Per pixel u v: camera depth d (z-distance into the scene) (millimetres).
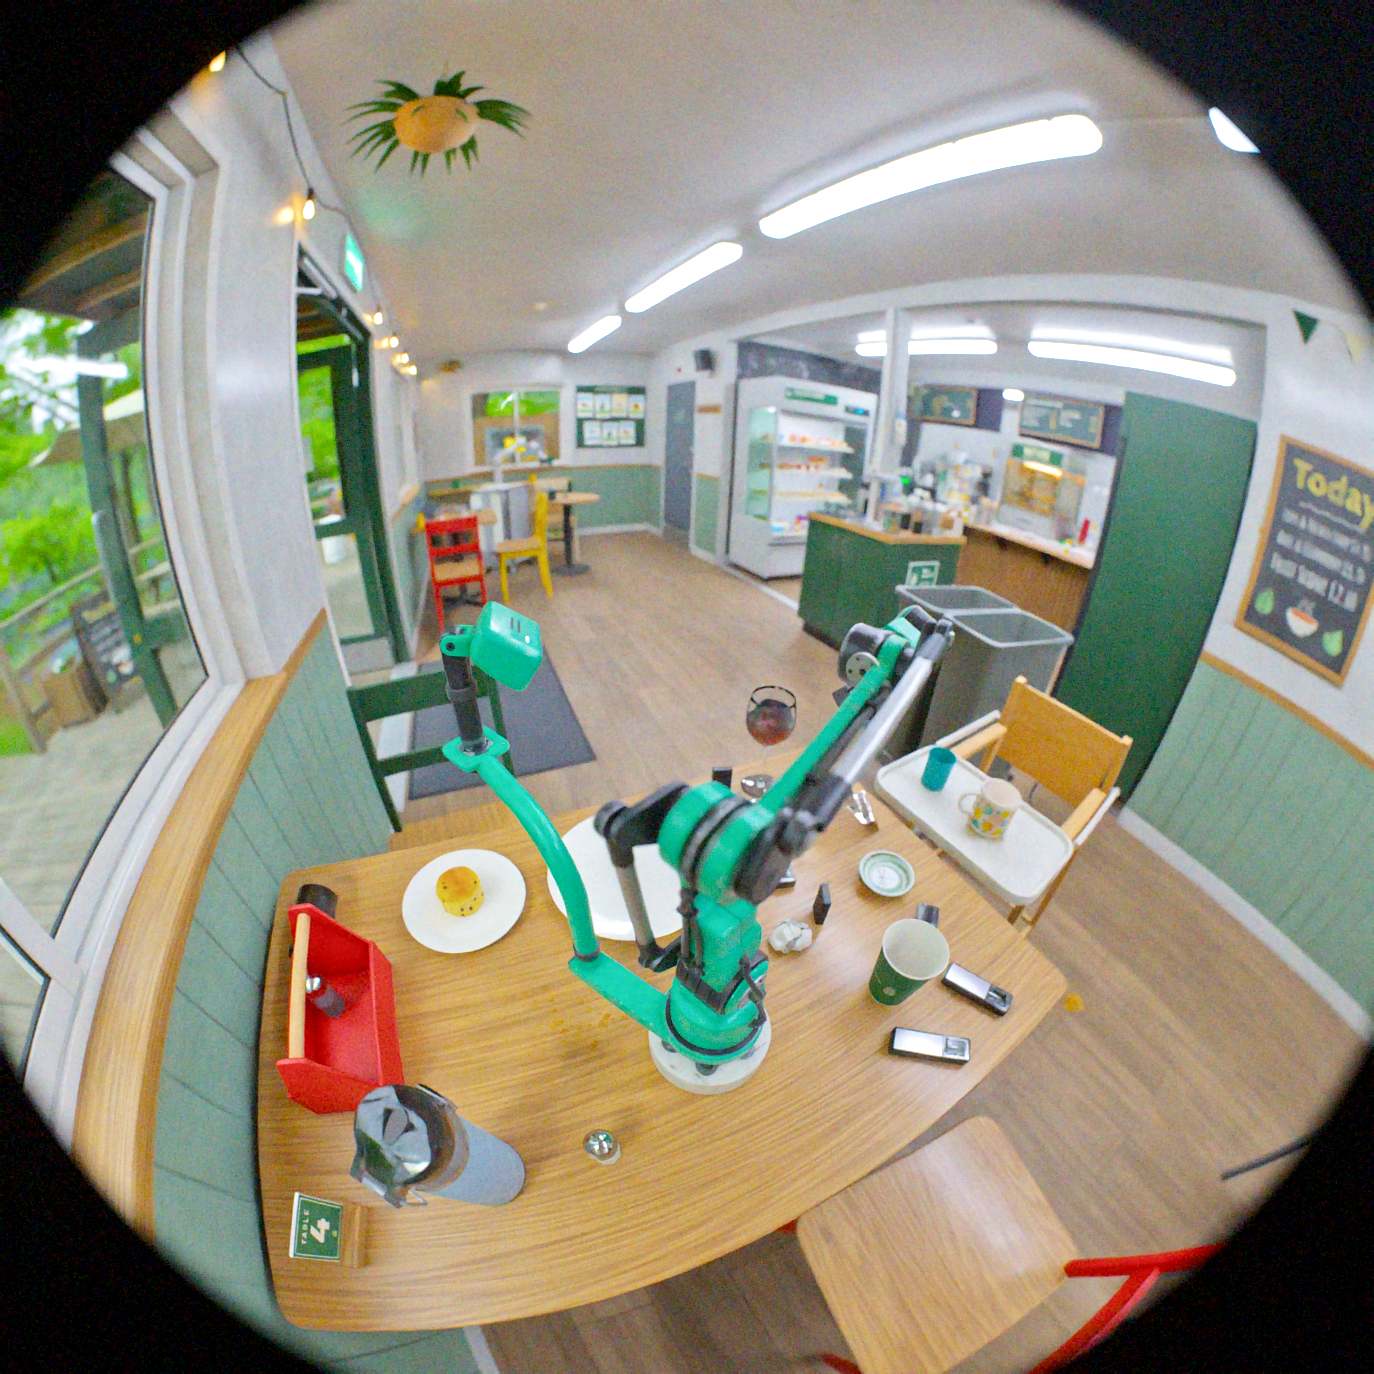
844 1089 433
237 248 461
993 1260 303
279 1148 268
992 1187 421
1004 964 559
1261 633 1025
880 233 1536
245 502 722
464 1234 256
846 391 4009
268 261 612
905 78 524
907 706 291
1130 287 1088
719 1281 527
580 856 753
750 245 1914
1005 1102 830
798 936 612
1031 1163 652
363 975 509
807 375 4500
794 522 5151
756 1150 374
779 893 709
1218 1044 703
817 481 5026
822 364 4499
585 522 6307
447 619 3621
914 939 546
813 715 2565
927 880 718
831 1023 515
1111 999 1013
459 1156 219
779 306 3049
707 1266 561
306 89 355
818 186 1219
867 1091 427
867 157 954
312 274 940
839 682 2903
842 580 3039
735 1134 392
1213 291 762
